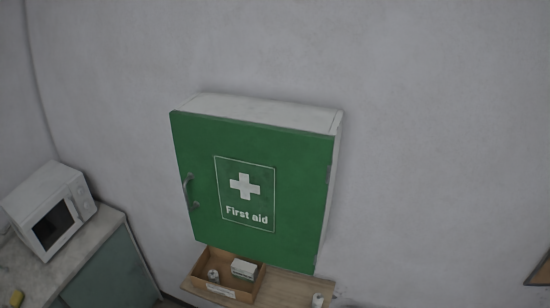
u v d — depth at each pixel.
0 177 1.083
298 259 0.881
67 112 1.237
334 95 0.763
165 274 1.684
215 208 0.888
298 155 0.689
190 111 0.760
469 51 0.571
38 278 0.979
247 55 0.787
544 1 0.404
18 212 0.980
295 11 0.682
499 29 0.507
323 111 0.758
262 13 0.711
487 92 0.598
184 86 0.910
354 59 0.695
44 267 1.042
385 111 0.734
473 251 0.841
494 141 0.647
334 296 1.205
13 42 1.009
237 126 0.707
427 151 0.742
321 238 0.848
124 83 0.996
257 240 0.898
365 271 1.058
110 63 0.972
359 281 1.100
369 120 0.763
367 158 0.821
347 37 0.673
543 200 0.646
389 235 0.931
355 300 1.176
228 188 0.823
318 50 0.716
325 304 1.051
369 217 0.922
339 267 1.092
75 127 1.267
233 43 0.782
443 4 0.542
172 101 0.958
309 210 0.763
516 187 0.674
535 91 0.530
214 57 0.823
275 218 0.820
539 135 0.574
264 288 1.121
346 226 0.973
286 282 1.147
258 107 0.776
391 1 0.588
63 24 0.960
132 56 0.920
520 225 0.721
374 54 0.671
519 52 0.508
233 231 0.916
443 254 0.892
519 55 0.511
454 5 0.531
